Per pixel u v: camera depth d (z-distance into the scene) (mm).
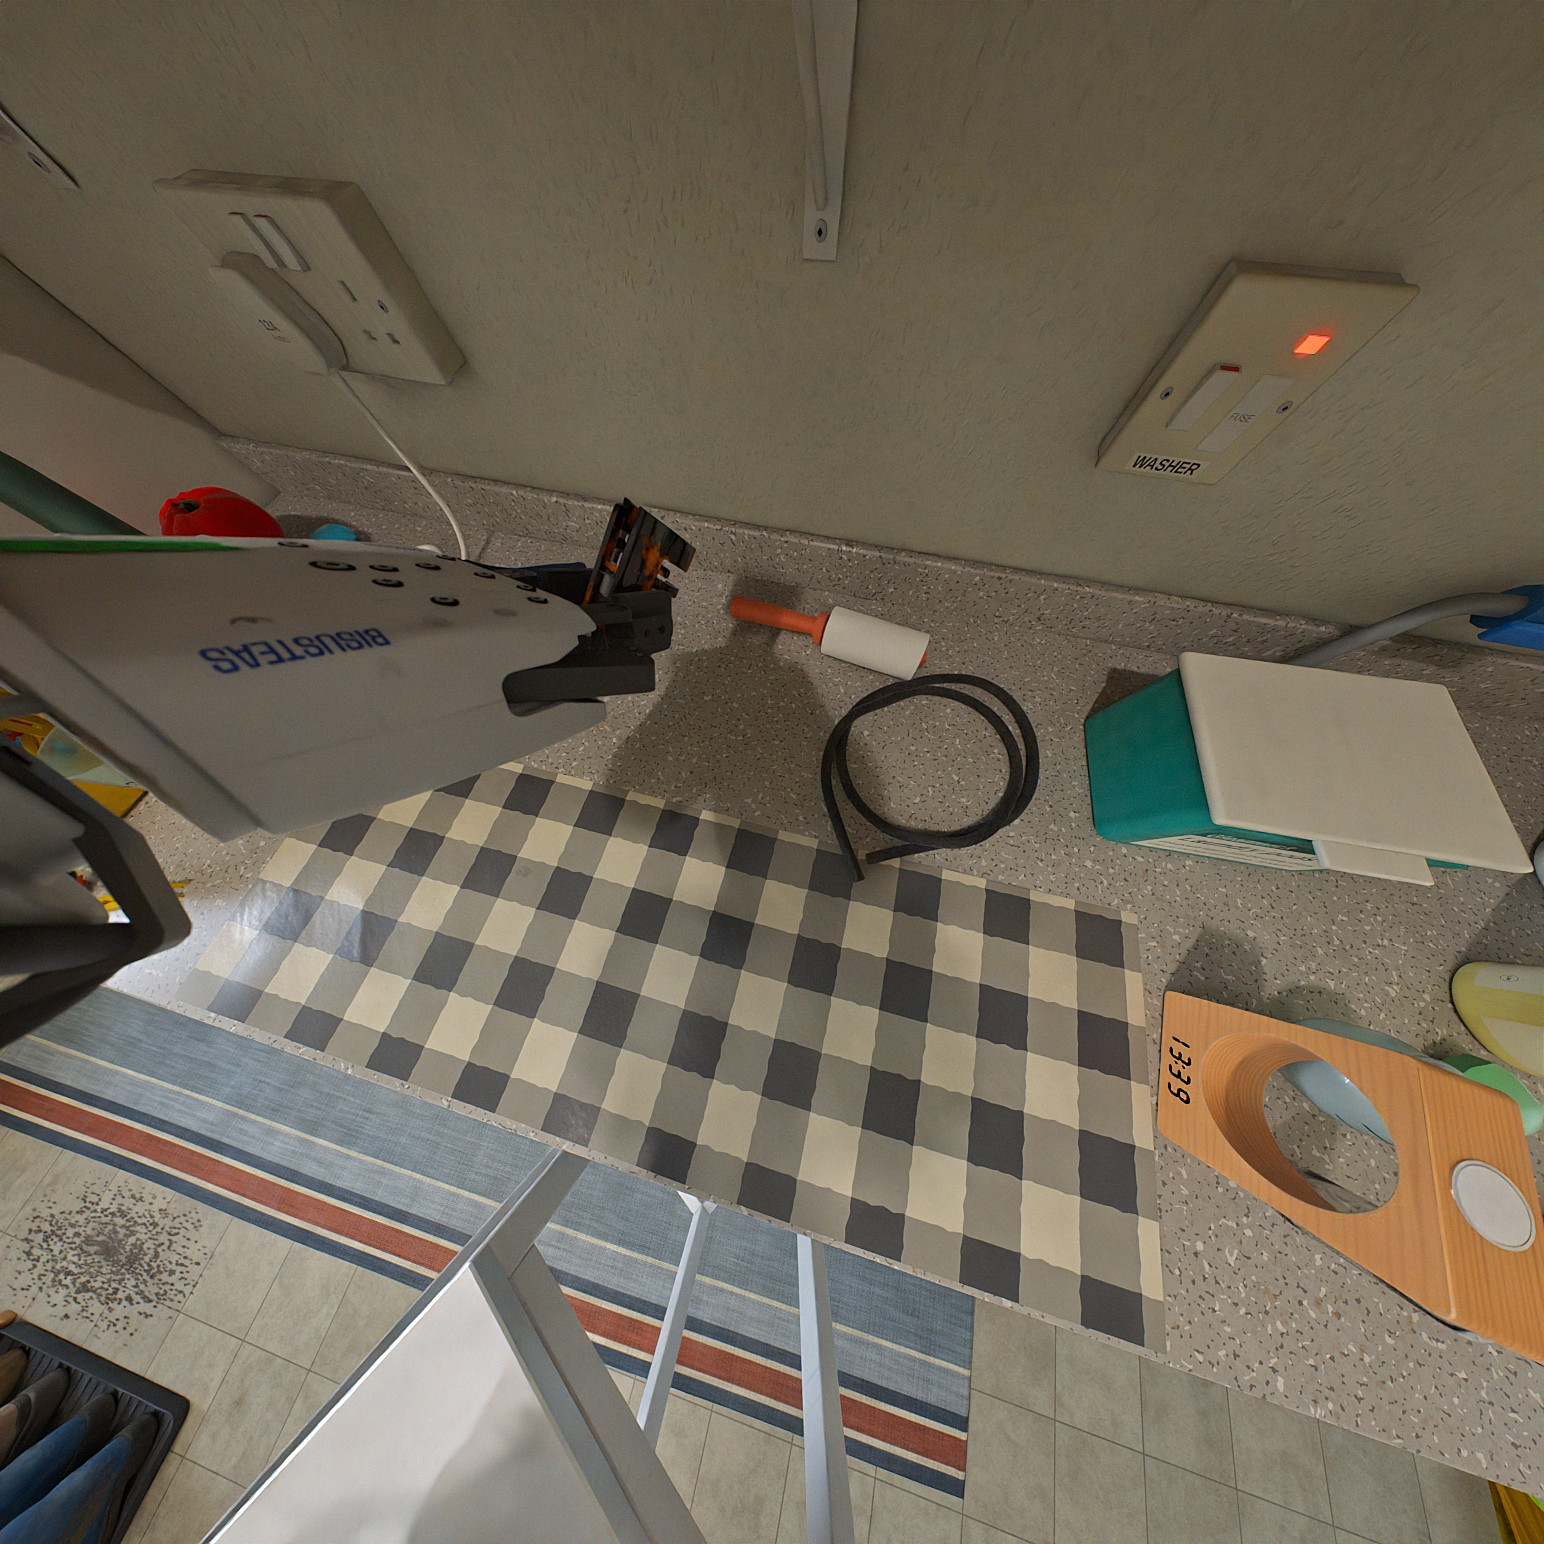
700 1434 794
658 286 239
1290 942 295
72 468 367
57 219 286
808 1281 446
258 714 66
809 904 308
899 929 301
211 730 62
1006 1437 787
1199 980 287
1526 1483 203
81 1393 822
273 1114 990
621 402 308
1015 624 400
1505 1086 242
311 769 74
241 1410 815
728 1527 752
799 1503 761
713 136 186
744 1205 246
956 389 250
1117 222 180
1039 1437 786
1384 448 227
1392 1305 227
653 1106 264
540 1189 293
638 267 234
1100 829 318
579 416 326
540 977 293
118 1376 824
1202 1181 247
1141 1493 759
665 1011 284
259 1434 803
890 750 356
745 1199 247
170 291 314
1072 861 318
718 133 185
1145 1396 803
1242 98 149
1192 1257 235
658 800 341
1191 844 284
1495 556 262
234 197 227
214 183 228
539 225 228
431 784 97
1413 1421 211
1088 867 317
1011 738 346
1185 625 352
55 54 212
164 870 327
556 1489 201
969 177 179
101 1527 744
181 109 220
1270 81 145
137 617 60
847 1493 296
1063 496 292
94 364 365
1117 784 308
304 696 70
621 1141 258
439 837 332
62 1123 990
